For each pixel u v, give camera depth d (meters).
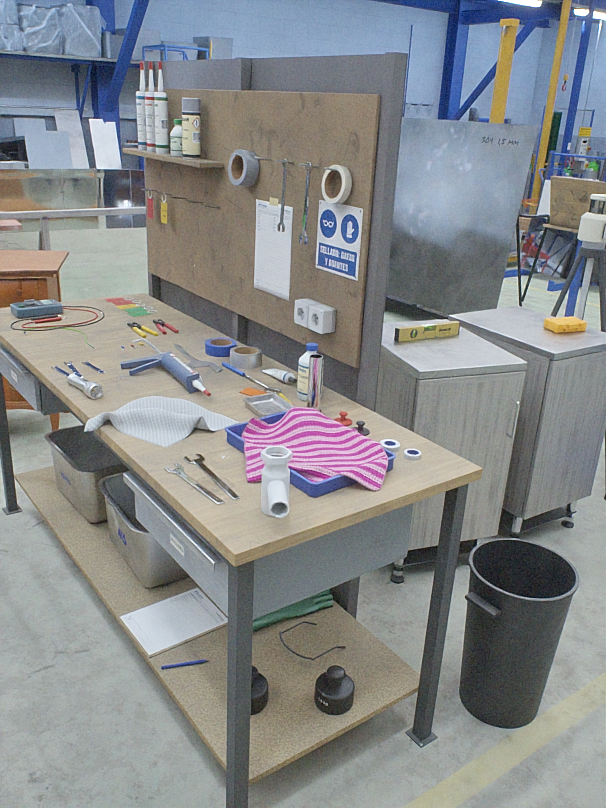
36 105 8.642
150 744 2.101
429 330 2.870
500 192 5.565
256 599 1.608
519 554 2.287
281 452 1.562
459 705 2.297
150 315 2.963
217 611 2.377
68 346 2.550
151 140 2.834
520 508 3.037
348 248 2.095
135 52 8.541
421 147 6.165
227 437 1.880
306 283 2.296
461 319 3.141
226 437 1.922
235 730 1.640
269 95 2.267
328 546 1.690
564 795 2.010
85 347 2.549
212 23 9.544
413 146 6.237
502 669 2.126
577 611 2.765
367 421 2.066
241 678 1.592
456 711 2.273
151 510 1.858
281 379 2.307
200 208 2.752
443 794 1.994
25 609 2.622
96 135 8.874
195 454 1.814
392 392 2.699
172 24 9.248
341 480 1.681
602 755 2.143
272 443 1.886
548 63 13.134
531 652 2.085
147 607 2.378
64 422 4.126
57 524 2.818
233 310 2.696
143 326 2.771
